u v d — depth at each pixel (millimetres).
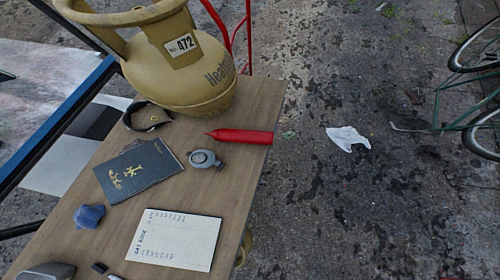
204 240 319
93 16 153
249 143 379
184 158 396
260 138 358
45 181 1077
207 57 256
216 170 383
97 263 312
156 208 353
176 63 231
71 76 653
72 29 562
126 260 316
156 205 355
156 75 244
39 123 568
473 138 992
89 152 1152
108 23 157
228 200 356
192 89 267
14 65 684
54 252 324
